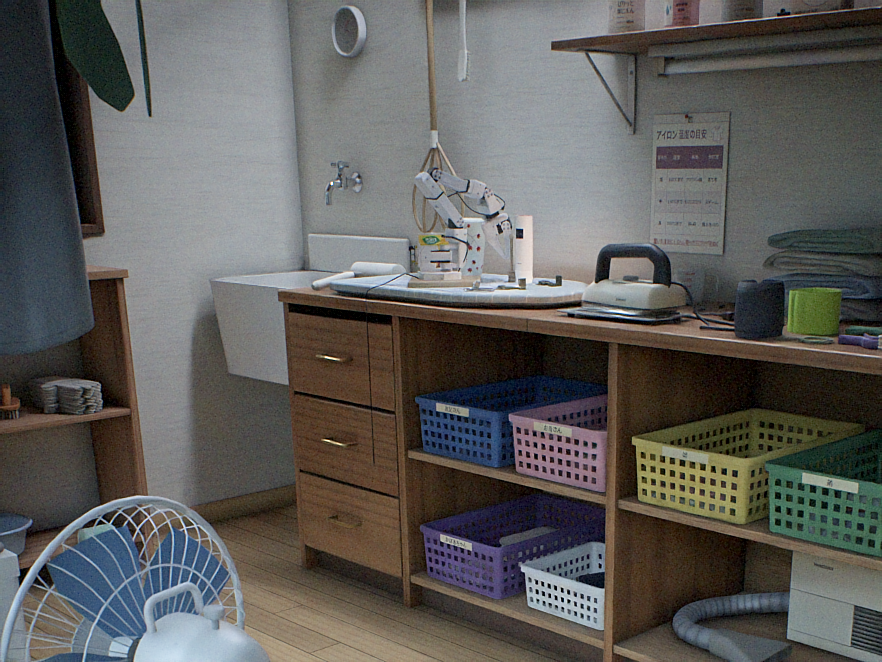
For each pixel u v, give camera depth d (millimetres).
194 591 1297
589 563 2906
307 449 3163
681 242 2761
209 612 1237
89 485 3458
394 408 2868
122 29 3228
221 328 3508
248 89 3527
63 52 3195
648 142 2765
